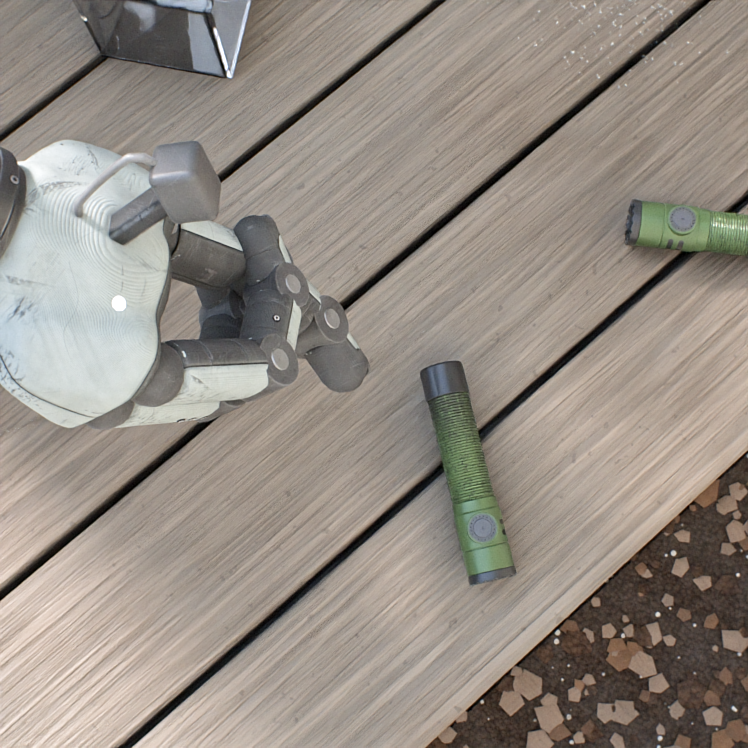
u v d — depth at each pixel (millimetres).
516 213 668
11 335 412
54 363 415
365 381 648
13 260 409
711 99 681
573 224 666
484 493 605
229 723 609
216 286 514
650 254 661
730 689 1137
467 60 689
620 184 671
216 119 683
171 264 459
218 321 521
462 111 682
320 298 548
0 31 697
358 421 643
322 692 612
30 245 409
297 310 510
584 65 687
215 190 414
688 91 682
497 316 655
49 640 619
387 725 608
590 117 680
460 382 617
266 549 628
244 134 680
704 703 1134
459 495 606
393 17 695
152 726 638
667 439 638
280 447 640
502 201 669
